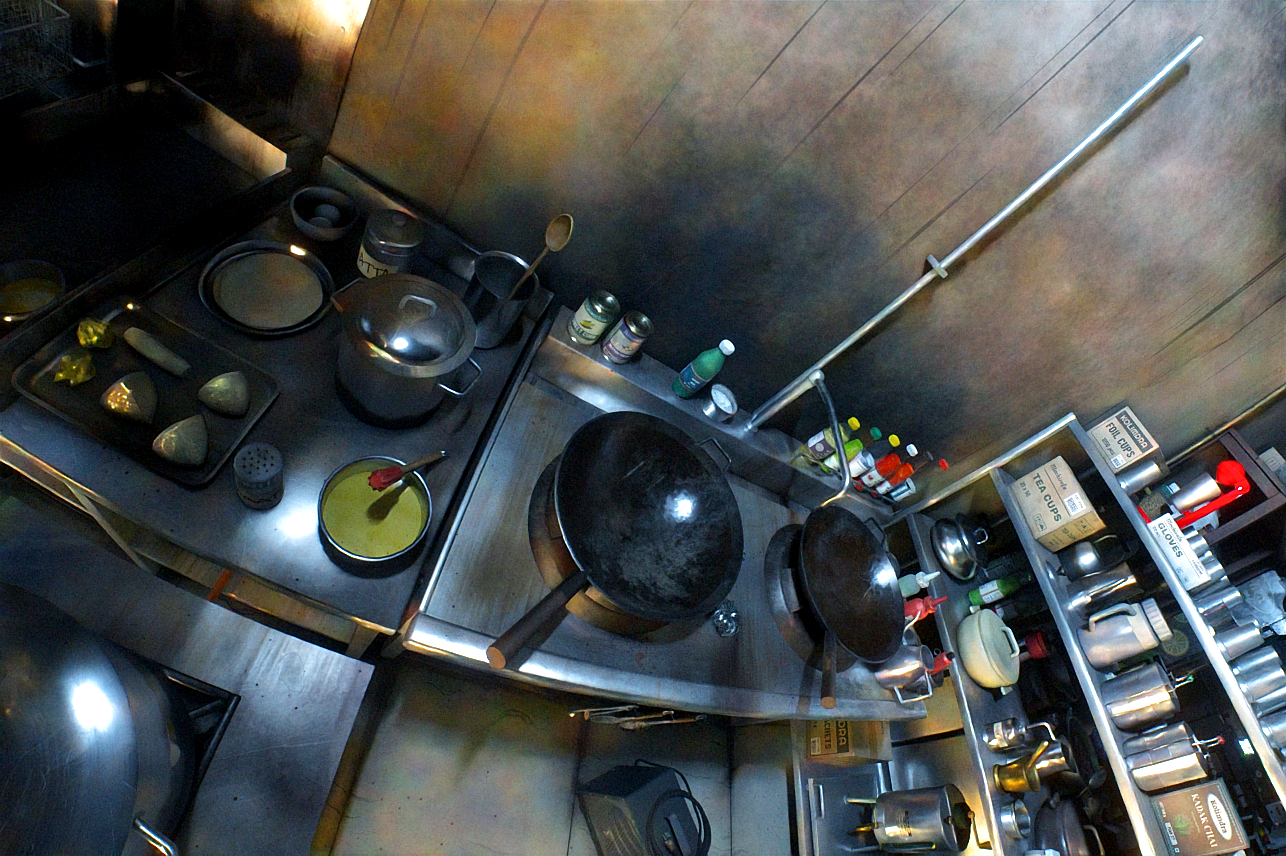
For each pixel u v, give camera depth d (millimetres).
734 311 1049
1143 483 1064
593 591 677
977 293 1010
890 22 664
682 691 674
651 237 929
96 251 431
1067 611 1026
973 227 902
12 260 333
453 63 697
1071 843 748
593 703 1210
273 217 695
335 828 627
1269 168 752
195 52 613
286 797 327
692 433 1127
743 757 1362
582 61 710
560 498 680
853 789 1307
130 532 539
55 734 129
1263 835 2416
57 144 429
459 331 654
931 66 706
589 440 805
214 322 529
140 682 219
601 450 840
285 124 717
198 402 461
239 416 494
